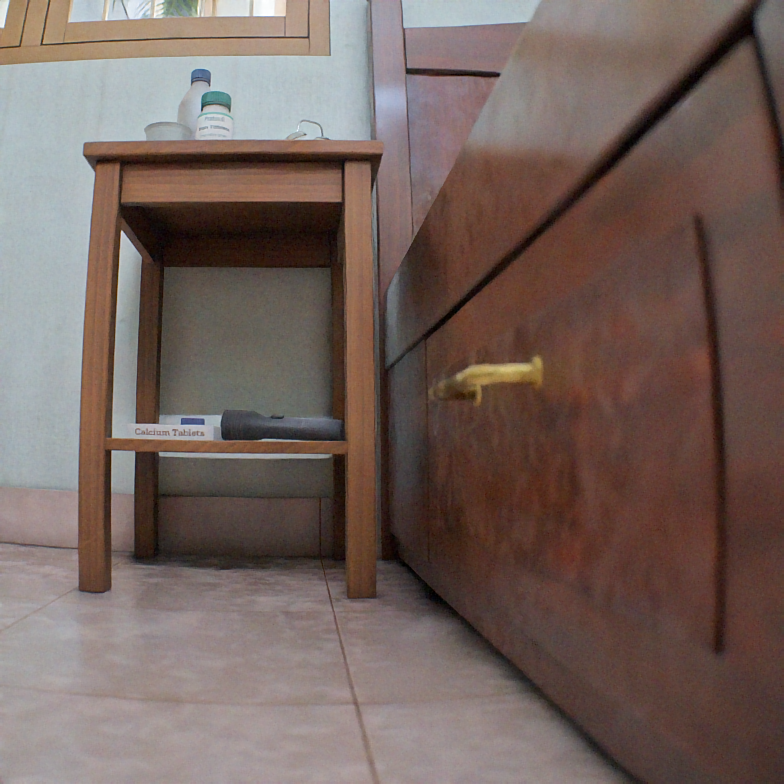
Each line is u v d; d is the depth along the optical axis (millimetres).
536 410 423
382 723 404
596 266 344
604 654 306
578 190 368
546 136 403
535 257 439
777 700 179
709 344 234
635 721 284
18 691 428
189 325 1255
